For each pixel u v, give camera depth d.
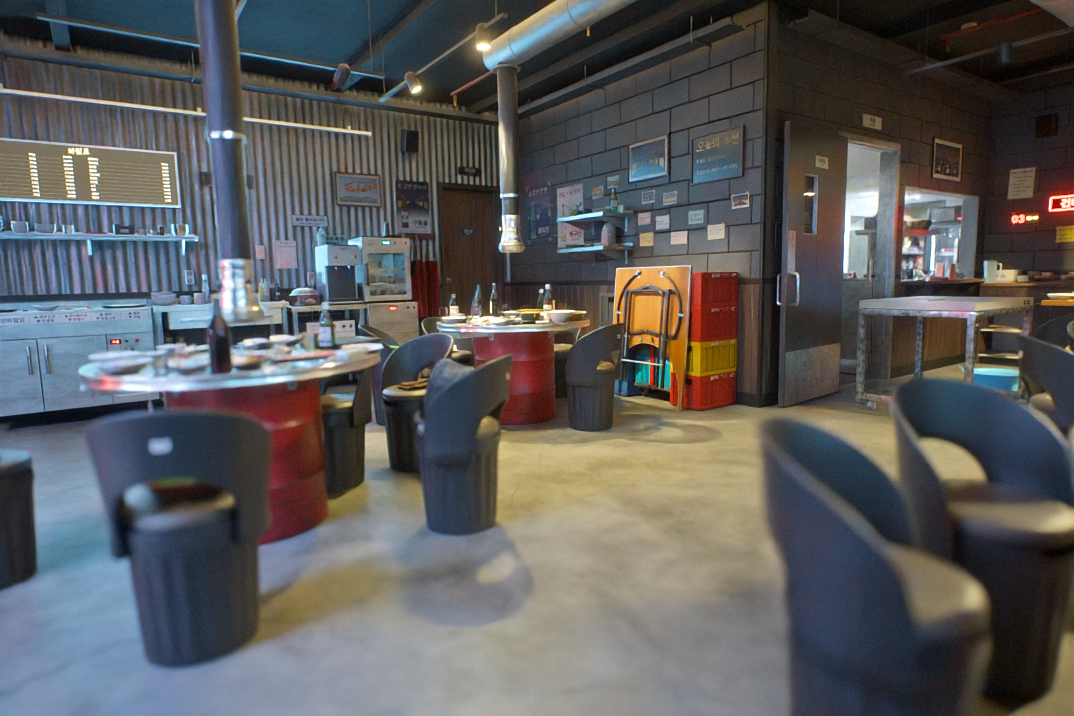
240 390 2.295
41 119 4.740
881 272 5.651
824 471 1.361
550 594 1.959
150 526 1.558
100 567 2.222
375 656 1.655
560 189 6.347
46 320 4.375
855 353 6.053
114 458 1.487
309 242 5.935
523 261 7.020
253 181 5.605
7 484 2.052
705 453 3.469
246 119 5.452
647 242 5.403
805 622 1.099
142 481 1.490
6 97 4.611
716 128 4.711
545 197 6.570
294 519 2.456
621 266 5.702
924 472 1.465
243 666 1.625
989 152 6.619
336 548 2.336
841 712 1.101
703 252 4.912
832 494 1.362
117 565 2.235
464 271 7.037
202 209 5.401
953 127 6.029
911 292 5.714
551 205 6.505
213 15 2.333
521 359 4.195
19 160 4.631
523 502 2.772
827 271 4.830
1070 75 5.956
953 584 1.119
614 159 5.658
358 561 2.222
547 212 6.563
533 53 3.982
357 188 6.146
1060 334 4.239
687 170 4.975
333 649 1.691
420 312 6.442
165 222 5.260
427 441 2.351
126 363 2.086
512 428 4.154
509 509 2.692
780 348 4.520
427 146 6.542
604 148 5.756
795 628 1.123
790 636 1.205
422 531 2.476
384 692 1.509
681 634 1.725
